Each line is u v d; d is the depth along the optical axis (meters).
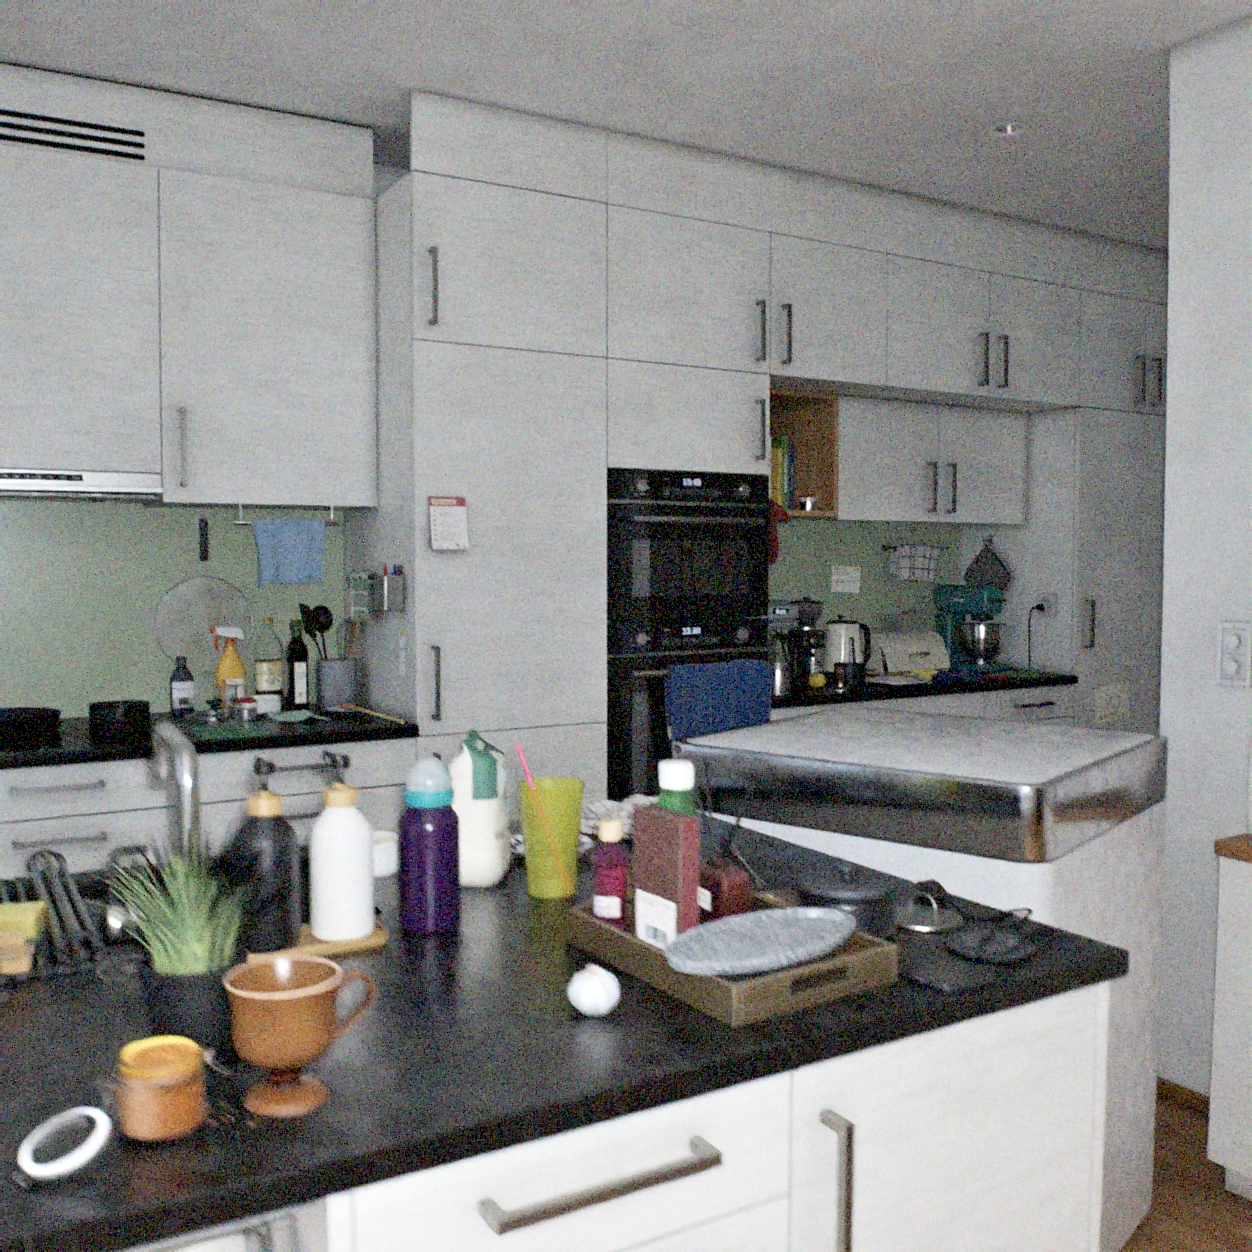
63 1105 0.971
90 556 3.386
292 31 2.799
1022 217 4.343
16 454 2.984
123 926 1.266
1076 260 4.534
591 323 3.467
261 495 3.301
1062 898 1.904
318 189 3.363
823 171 3.840
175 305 3.161
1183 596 2.898
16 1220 0.797
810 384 4.034
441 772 1.438
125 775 2.870
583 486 3.478
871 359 4.020
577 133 3.418
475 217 3.268
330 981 0.969
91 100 3.049
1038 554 4.762
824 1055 1.133
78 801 2.818
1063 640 4.667
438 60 2.974
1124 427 4.715
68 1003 1.197
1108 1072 2.129
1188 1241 2.315
